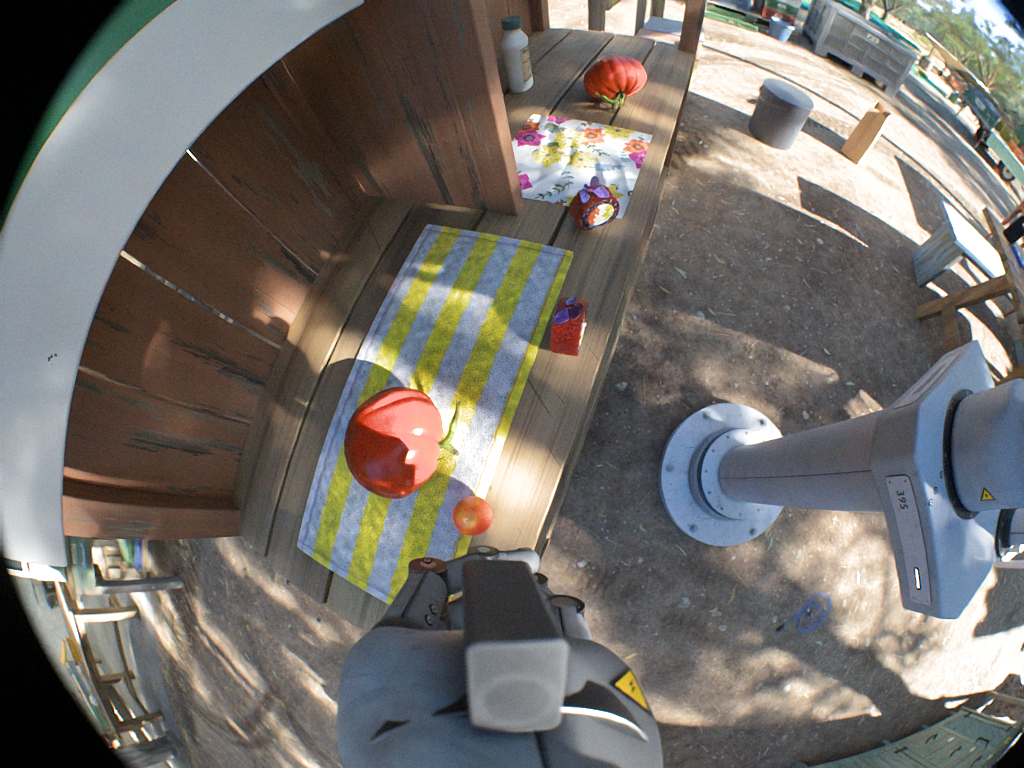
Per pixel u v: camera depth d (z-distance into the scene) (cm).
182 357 21.2
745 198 140.8
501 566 6.5
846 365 117.4
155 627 86.4
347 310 35.1
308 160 28.0
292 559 28.0
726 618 96.1
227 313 25.6
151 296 16.0
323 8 9.0
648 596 100.5
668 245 134.1
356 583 27.0
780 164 148.5
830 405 113.7
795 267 130.0
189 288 20.1
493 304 33.7
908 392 31.2
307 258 34.4
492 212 37.5
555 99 43.8
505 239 35.8
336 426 31.2
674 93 43.9
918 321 121.0
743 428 100.5
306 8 8.1
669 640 95.5
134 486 15.8
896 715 63.5
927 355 116.0
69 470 7.6
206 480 26.0
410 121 25.8
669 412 116.7
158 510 17.4
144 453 17.3
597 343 32.6
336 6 9.6
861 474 38.7
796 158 150.4
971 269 129.7
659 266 131.6
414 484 23.9
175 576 97.9
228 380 27.8
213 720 69.9
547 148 40.1
